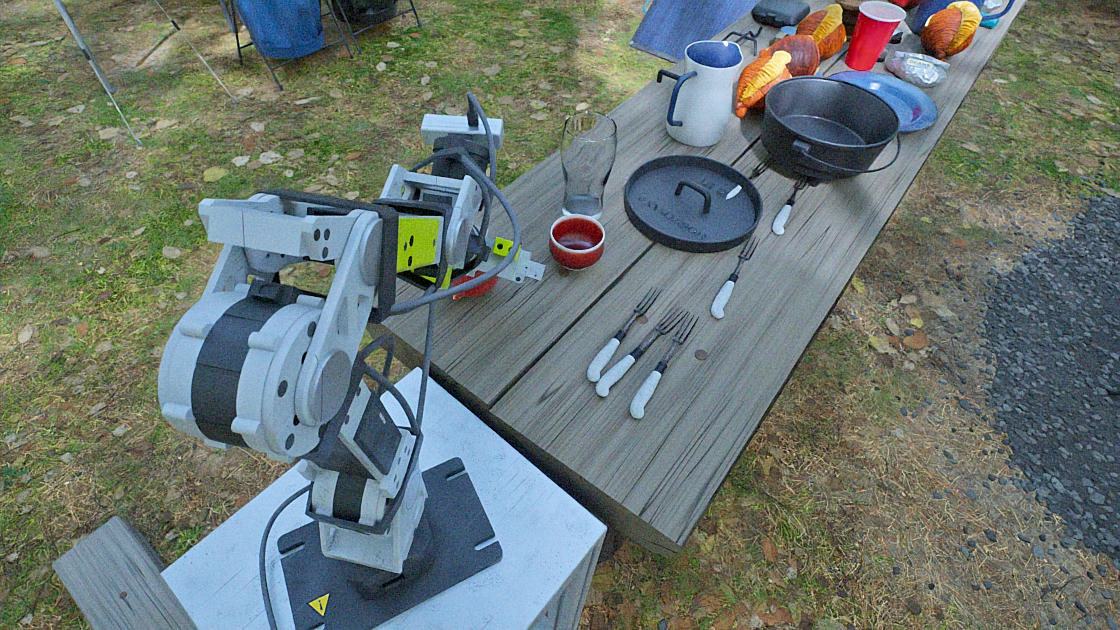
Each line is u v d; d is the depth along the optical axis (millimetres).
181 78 2665
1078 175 2391
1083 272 2018
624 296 851
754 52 1335
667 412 728
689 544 1382
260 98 2576
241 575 603
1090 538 1420
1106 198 2295
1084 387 1710
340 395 337
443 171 600
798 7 1444
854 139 1066
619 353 784
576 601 795
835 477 1501
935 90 1268
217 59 2787
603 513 699
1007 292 1948
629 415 723
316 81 2685
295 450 316
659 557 1362
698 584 1325
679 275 882
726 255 914
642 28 2980
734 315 834
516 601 595
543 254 902
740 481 1488
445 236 510
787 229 958
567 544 634
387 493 466
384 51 2890
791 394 1661
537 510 657
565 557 625
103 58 2758
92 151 2292
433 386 758
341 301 324
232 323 300
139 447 1498
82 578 1213
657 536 644
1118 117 2698
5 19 2986
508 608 591
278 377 287
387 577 561
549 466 712
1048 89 2847
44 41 2846
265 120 2469
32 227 2005
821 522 1426
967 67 1341
